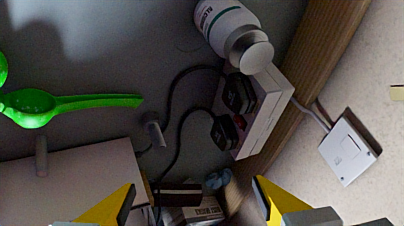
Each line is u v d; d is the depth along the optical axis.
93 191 0.343
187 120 0.467
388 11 0.268
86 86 0.318
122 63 0.317
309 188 0.469
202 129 0.509
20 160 0.344
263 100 0.315
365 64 0.319
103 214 0.098
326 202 0.431
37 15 0.222
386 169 0.311
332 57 0.348
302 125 0.462
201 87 0.416
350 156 0.355
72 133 0.368
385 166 0.313
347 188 0.382
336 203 0.408
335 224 0.079
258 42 0.237
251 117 0.347
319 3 0.345
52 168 0.350
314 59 0.381
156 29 0.302
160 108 0.413
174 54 0.343
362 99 0.335
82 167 0.364
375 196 0.332
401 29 0.258
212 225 0.807
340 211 0.401
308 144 0.455
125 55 0.311
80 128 0.368
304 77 0.409
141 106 0.391
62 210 0.312
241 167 0.666
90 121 0.367
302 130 0.465
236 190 0.717
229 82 0.336
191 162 0.595
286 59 0.440
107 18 0.263
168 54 0.339
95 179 0.356
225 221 0.834
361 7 0.285
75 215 0.313
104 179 0.360
